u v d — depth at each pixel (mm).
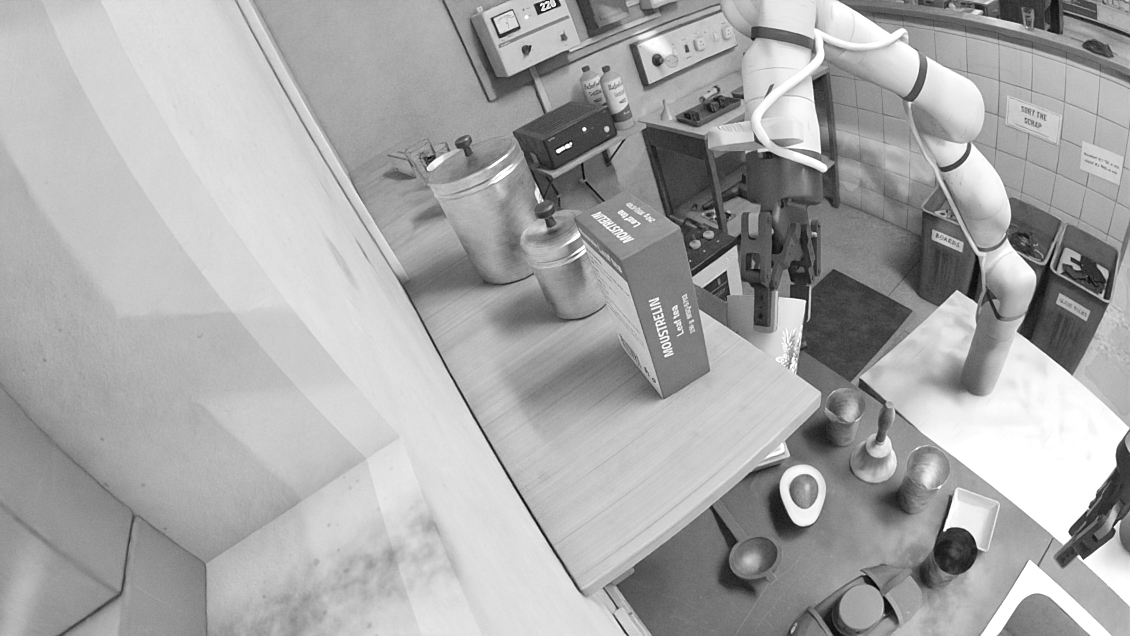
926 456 549
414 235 794
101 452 89
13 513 56
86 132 63
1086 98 810
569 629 165
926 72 387
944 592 452
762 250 377
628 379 399
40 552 61
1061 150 1029
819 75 1902
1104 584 281
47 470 73
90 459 88
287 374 108
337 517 116
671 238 293
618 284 323
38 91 53
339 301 162
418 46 1567
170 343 90
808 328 1916
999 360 676
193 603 99
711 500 304
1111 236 932
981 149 1412
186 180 79
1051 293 1066
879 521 580
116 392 87
